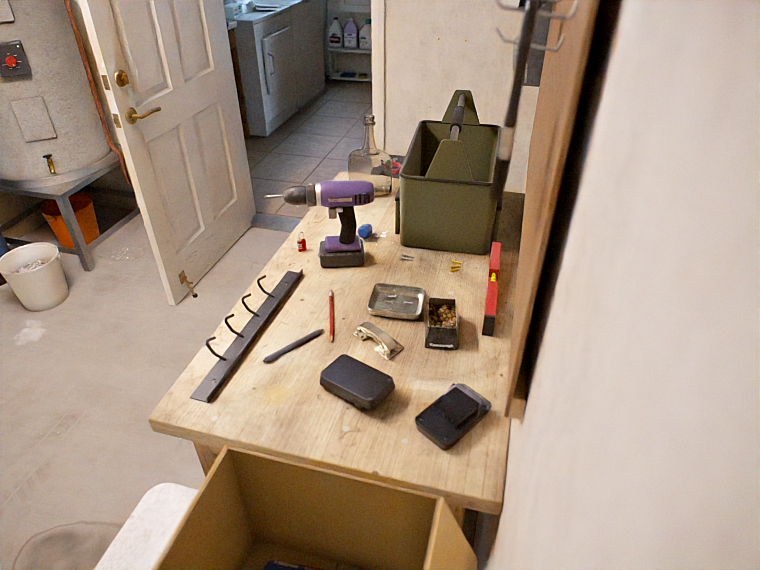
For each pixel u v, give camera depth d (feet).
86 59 8.225
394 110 8.235
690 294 0.590
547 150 2.181
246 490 2.512
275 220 10.495
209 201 8.715
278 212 10.797
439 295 3.908
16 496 5.594
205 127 8.270
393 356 3.386
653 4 0.984
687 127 0.686
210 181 8.668
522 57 1.785
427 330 3.381
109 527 5.333
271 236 10.027
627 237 0.930
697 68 0.678
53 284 8.080
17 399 6.714
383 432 2.901
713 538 0.442
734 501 0.418
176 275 8.140
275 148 13.588
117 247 9.712
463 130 5.047
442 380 3.217
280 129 14.722
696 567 0.463
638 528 0.632
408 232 4.342
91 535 5.259
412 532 2.338
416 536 2.350
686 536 0.496
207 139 8.379
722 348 0.487
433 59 7.633
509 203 5.095
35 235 10.069
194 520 2.118
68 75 8.073
